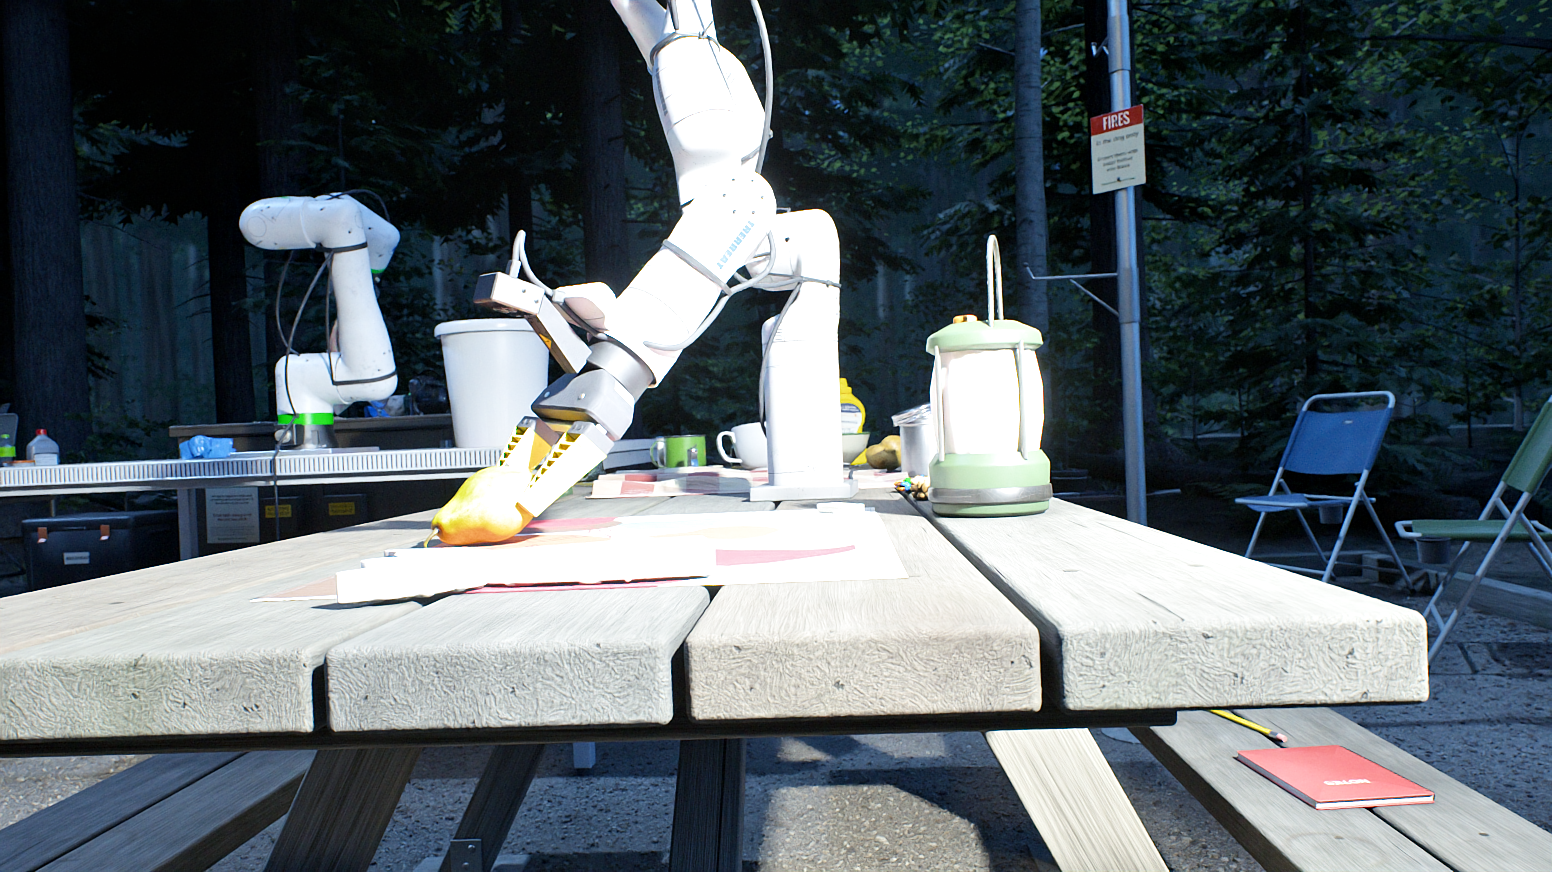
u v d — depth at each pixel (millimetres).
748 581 603
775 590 570
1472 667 3406
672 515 1120
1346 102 6507
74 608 617
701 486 1573
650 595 571
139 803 1243
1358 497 4622
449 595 632
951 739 2871
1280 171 6735
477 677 455
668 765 2753
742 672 451
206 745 581
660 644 452
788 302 1276
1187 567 589
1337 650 436
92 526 4422
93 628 555
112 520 4419
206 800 1243
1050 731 1027
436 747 3007
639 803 2477
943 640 446
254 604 602
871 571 622
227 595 645
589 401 871
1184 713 1429
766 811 2390
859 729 562
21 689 468
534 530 1001
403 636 480
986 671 446
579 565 611
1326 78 6940
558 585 617
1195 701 439
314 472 2702
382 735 575
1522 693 3081
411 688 456
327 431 2865
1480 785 2349
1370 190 6955
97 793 1286
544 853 2202
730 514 1100
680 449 2202
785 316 1292
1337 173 6930
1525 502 3210
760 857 2133
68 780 2846
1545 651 3579
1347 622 436
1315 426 5087
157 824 1169
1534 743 2631
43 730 468
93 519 4424
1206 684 439
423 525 1141
